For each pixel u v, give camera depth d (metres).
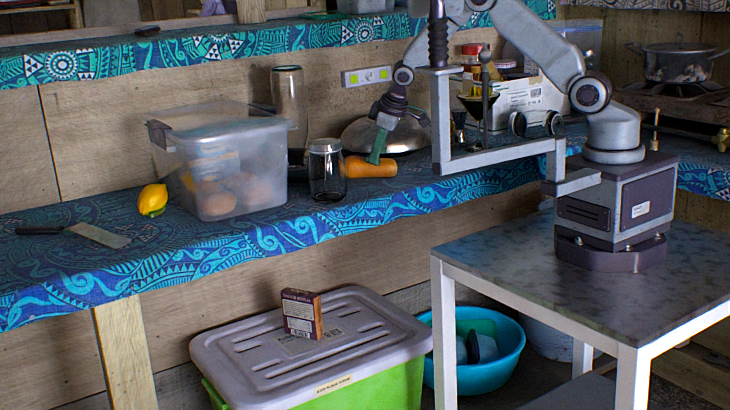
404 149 1.868
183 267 1.403
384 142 1.745
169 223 1.535
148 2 4.846
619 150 1.453
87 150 1.723
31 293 1.261
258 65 1.906
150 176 1.821
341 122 2.086
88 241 1.459
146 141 1.794
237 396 1.672
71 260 1.370
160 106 1.792
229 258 1.452
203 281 1.971
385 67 2.088
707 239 1.598
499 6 1.470
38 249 1.433
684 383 2.256
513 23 1.470
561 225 1.531
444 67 1.163
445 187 1.716
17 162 1.647
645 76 1.999
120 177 1.781
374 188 1.686
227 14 2.039
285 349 1.861
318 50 1.991
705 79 1.934
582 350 2.025
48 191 1.698
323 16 2.092
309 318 1.874
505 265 1.527
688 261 1.496
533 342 2.326
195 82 1.825
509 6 1.462
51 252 1.413
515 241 1.647
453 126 2.108
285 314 1.910
